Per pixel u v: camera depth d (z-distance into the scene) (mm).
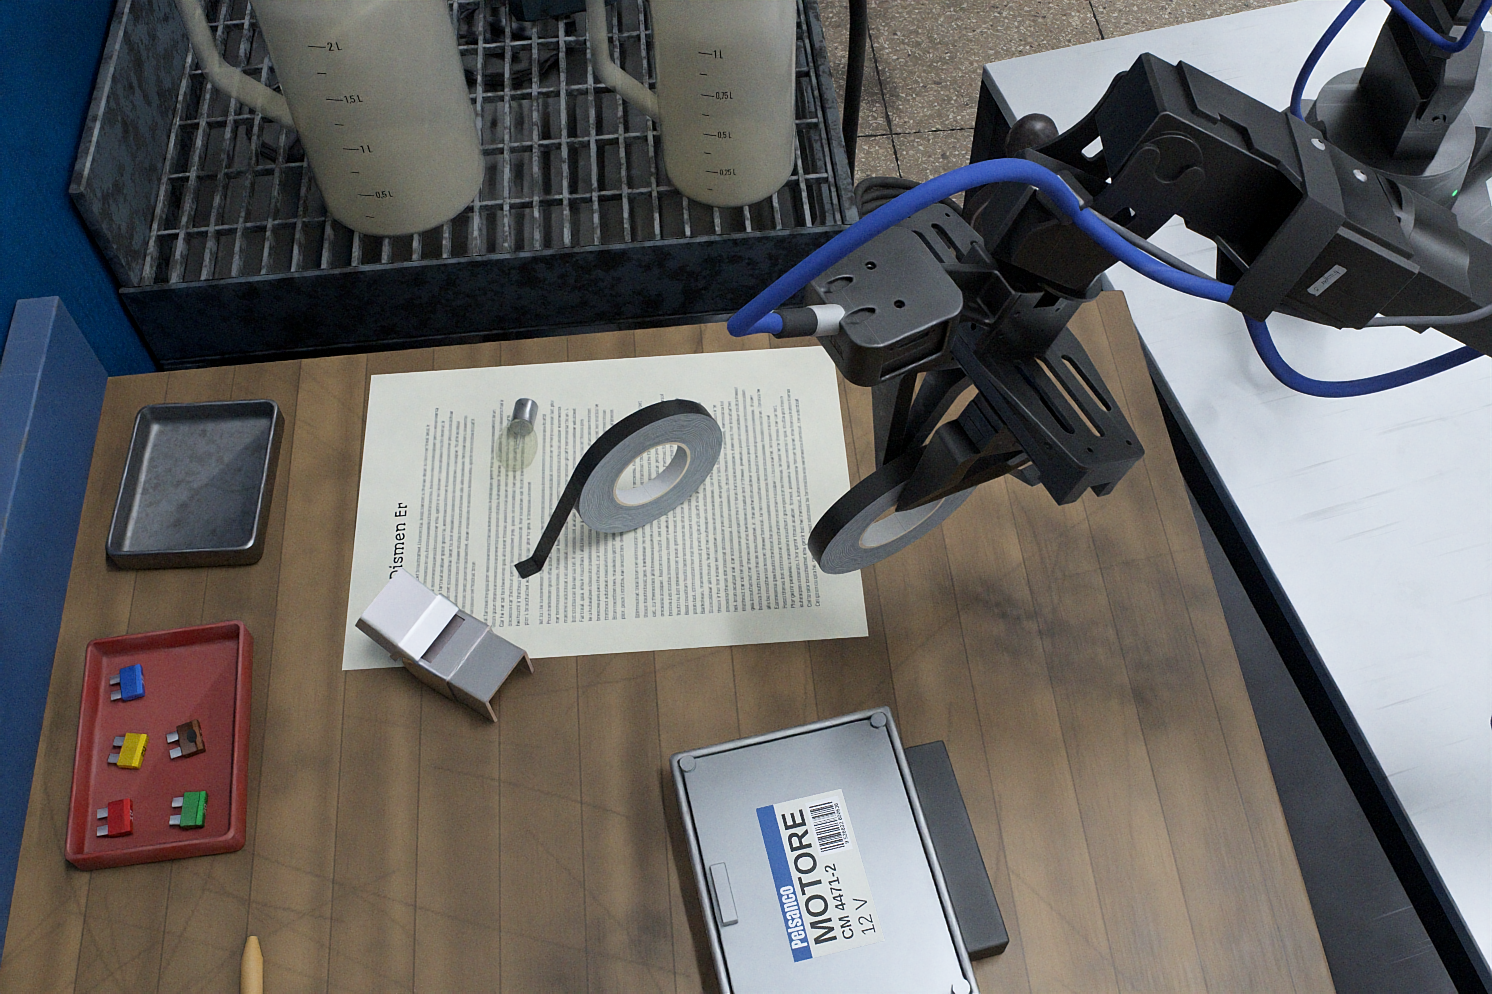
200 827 739
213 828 740
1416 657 914
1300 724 1381
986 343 556
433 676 759
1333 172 512
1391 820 878
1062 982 691
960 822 713
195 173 1070
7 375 812
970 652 791
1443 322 533
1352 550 959
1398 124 1031
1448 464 995
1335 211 490
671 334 920
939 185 423
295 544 839
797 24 1153
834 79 2373
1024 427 568
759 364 904
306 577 826
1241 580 1003
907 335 500
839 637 797
